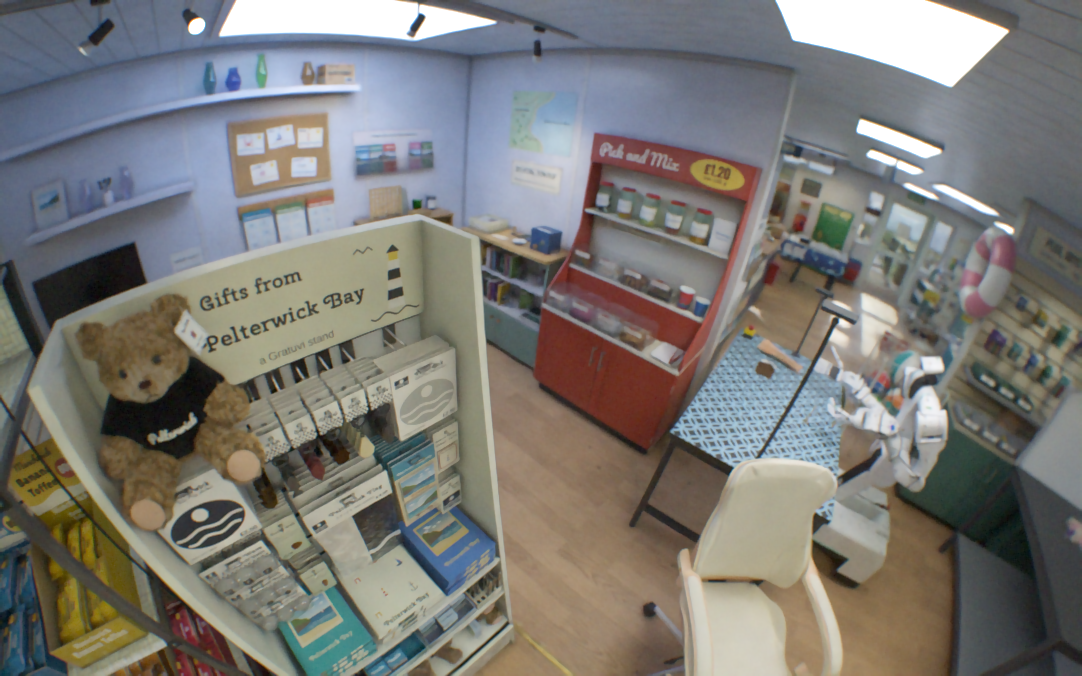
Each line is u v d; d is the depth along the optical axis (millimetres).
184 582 372
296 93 1796
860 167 5196
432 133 2748
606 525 1918
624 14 1228
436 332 781
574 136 2327
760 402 1736
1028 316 1279
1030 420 1240
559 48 2107
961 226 4436
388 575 857
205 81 1426
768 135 1559
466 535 977
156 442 352
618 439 2481
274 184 2047
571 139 2348
